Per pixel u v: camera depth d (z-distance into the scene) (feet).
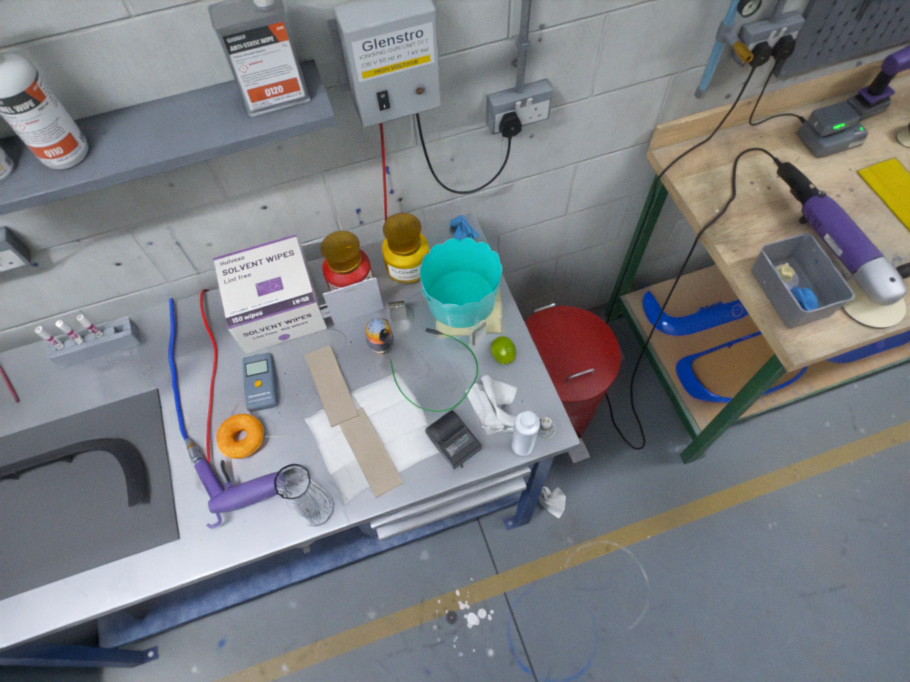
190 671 6.624
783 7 4.883
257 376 4.798
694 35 4.930
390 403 4.752
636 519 7.189
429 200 5.538
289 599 6.916
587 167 5.885
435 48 3.916
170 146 3.703
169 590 4.236
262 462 4.575
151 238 4.841
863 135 5.639
